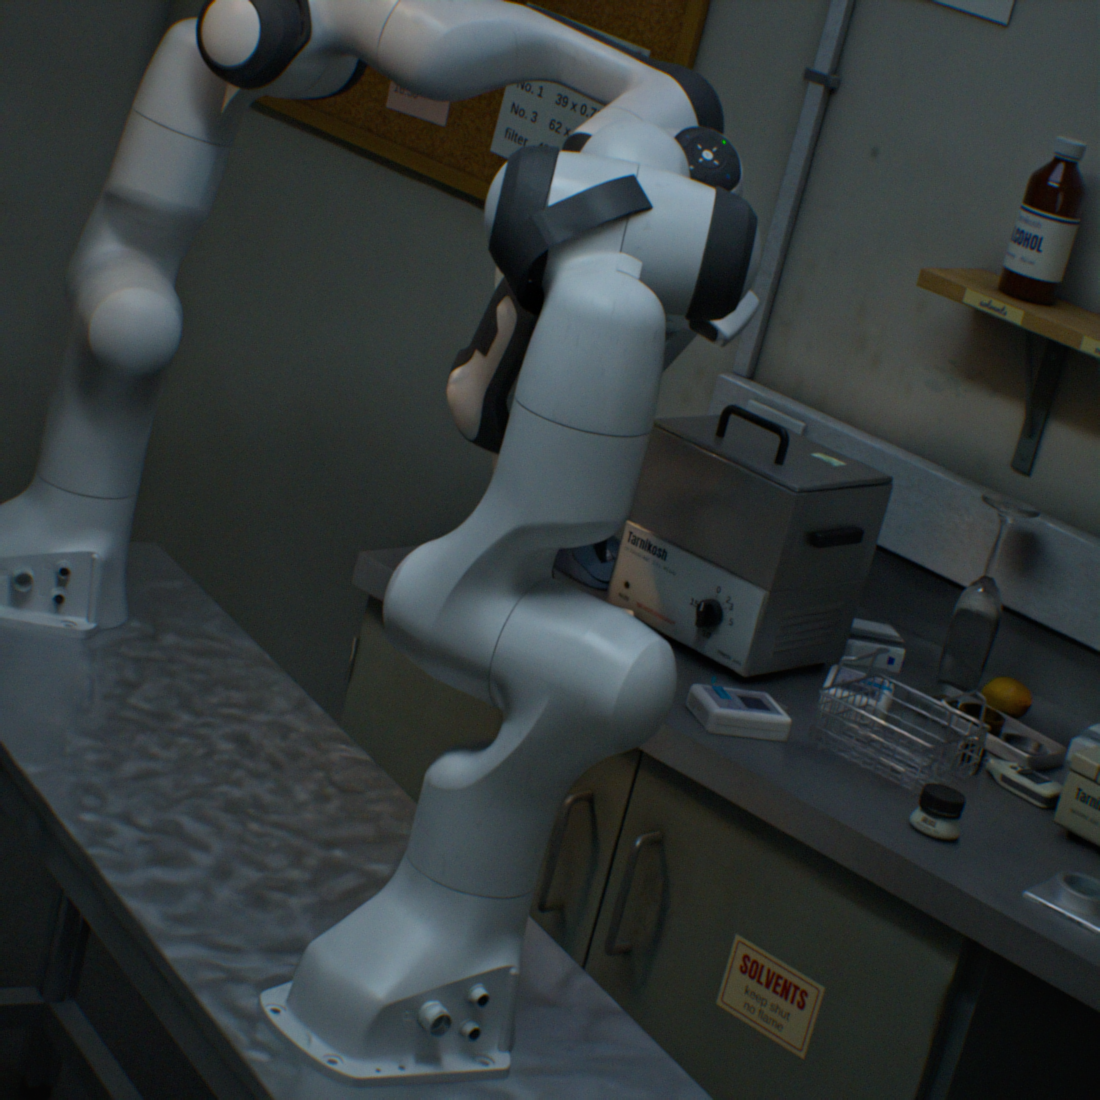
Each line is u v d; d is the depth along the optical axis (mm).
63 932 3268
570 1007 2331
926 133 3051
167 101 2718
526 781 2119
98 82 3805
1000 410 3014
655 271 2082
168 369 2801
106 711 2676
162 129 2723
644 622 2847
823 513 2759
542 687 2084
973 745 2739
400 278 3593
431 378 3569
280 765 2660
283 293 3738
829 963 2535
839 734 2686
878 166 3096
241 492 3820
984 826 2571
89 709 2670
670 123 2543
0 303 3821
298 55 2649
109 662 2797
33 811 2478
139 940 2275
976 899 2399
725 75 3226
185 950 2252
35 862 3945
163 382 2810
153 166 2732
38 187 3794
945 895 2420
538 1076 2202
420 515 3599
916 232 3069
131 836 2428
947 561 3017
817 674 2868
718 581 2779
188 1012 2197
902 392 3096
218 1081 2148
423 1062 2156
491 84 2638
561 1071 2220
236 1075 2123
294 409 3740
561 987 2362
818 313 3163
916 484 3037
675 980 2656
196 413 3870
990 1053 2522
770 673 2833
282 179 3724
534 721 2092
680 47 3243
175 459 3905
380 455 3639
